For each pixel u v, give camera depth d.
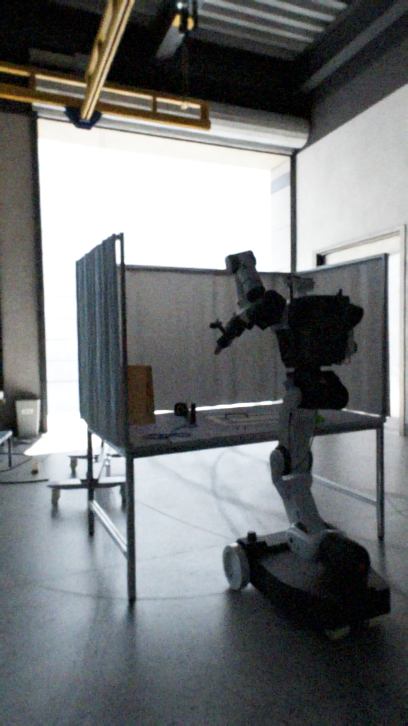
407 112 5.596
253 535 2.364
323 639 1.953
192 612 2.148
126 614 2.143
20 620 2.121
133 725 1.546
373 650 1.887
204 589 2.338
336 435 5.869
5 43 6.000
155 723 1.552
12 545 2.883
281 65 7.308
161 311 3.196
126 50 6.508
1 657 1.885
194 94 7.049
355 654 1.864
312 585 2.026
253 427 2.611
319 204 7.125
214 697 1.654
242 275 2.156
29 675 1.781
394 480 4.038
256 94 7.259
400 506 3.430
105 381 2.333
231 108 6.804
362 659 1.836
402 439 5.608
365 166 6.231
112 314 2.244
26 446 5.538
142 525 3.138
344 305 2.084
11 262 6.199
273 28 6.493
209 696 1.659
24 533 3.054
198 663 1.820
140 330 3.144
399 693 1.670
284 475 2.305
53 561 2.663
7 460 4.912
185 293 3.274
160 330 3.201
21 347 6.276
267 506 3.451
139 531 3.043
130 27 6.391
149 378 2.785
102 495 3.752
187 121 5.591
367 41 6.062
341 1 6.049
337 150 6.727
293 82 7.394
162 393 3.223
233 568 2.358
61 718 1.582
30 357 6.321
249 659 1.838
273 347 3.579
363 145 6.257
